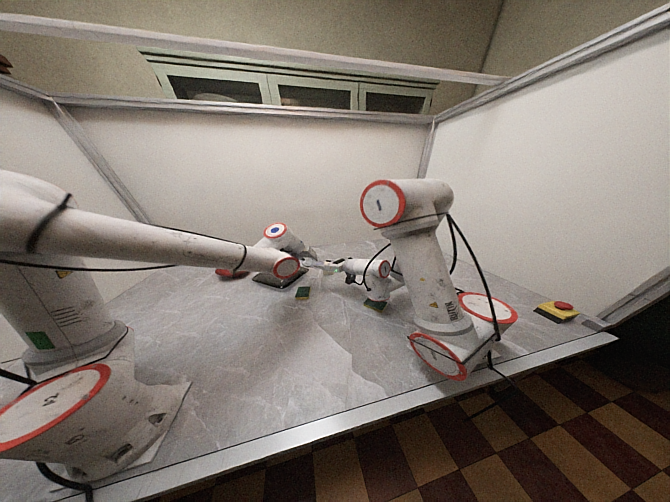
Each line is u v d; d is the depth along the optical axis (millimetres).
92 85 1076
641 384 899
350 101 1173
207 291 798
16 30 397
